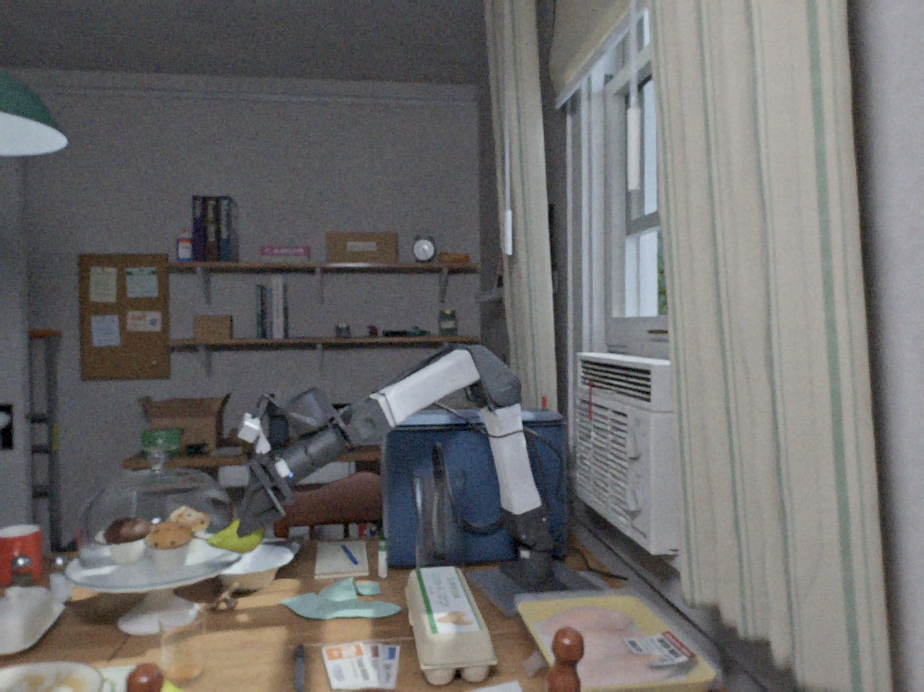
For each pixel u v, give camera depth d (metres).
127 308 3.122
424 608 1.083
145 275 3.128
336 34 2.730
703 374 0.834
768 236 0.676
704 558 0.895
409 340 3.081
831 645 0.666
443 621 1.034
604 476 1.362
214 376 3.191
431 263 3.087
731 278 0.777
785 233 0.669
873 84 0.756
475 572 1.399
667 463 1.122
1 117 1.291
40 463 3.101
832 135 0.656
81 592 1.355
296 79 3.211
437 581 1.196
